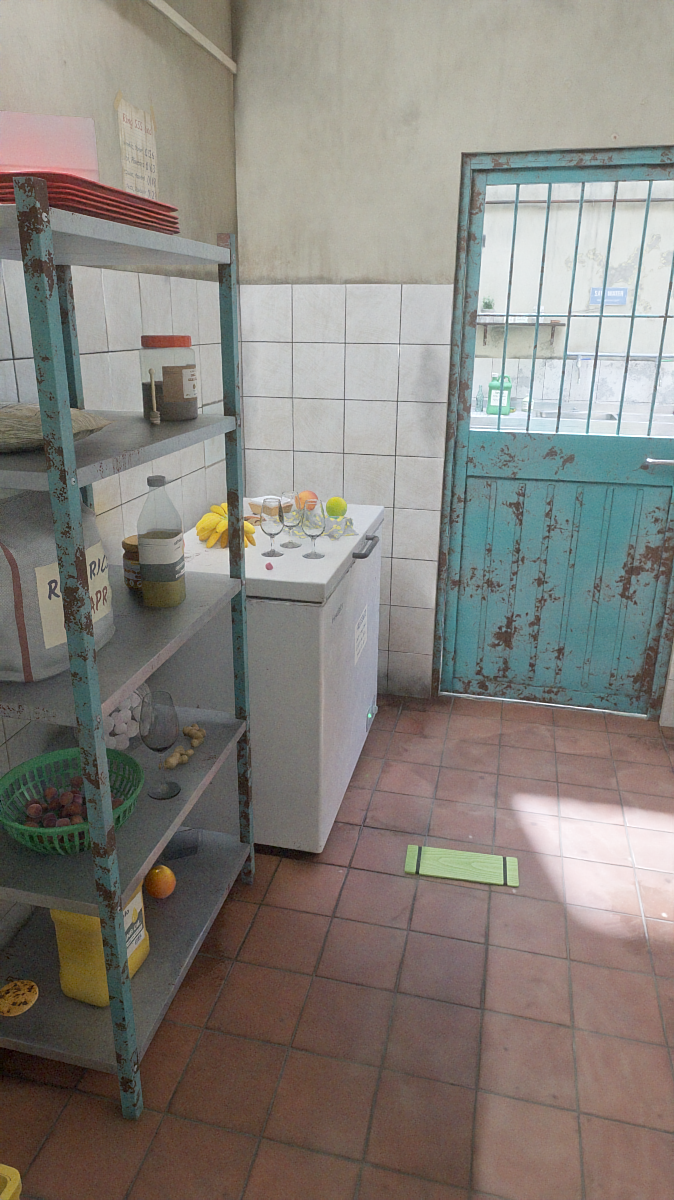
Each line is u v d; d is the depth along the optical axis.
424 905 2.083
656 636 2.955
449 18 2.413
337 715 2.254
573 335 5.810
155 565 1.619
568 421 5.450
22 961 1.713
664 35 2.302
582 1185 1.416
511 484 2.908
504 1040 1.696
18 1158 1.451
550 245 5.649
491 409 5.678
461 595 3.098
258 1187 1.406
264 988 1.821
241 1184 1.410
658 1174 1.433
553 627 3.053
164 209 1.431
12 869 1.435
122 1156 1.455
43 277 0.995
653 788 2.612
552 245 5.646
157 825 1.562
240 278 2.823
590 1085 1.597
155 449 1.348
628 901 2.103
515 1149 1.473
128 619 1.591
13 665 1.302
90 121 1.223
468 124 2.495
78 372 1.783
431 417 2.828
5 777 1.546
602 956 1.921
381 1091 1.581
